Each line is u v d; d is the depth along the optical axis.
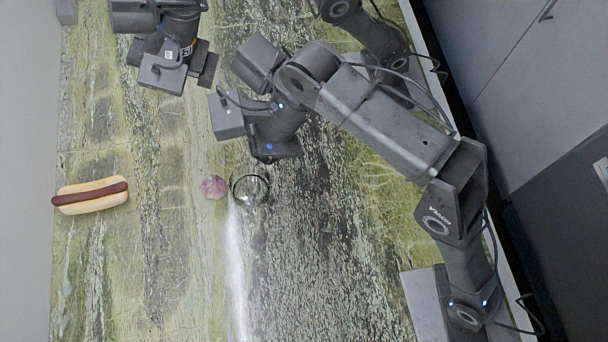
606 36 1.081
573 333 1.363
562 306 1.394
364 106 0.518
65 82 1.026
